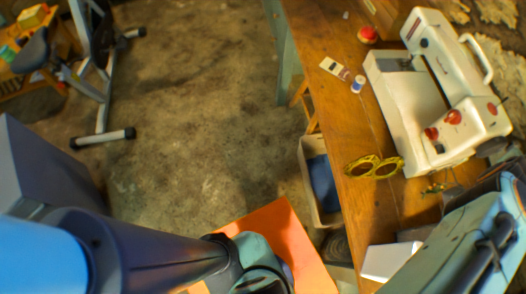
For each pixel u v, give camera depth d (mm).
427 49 498
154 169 1367
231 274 419
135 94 1555
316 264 605
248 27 1814
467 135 410
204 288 572
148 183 1335
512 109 562
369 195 588
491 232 92
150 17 1856
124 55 1688
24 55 751
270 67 1664
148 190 1320
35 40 783
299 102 1565
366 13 842
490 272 76
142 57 1680
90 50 1211
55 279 53
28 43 777
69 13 1928
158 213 1275
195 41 1744
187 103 1536
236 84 1601
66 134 1429
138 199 1298
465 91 415
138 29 1720
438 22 480
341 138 643
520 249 90
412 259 117
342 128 655
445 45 450
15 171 640
